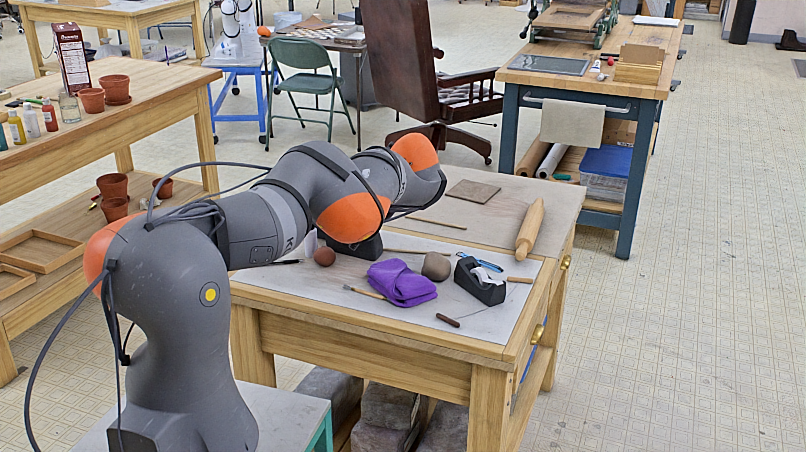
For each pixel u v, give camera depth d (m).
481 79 4.232
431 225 2.119
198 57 6.045
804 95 6.222
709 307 3.219
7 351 2.672
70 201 3.563
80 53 3.025
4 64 6.860
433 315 1.698
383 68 4.343
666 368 2.826
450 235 2.064
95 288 1.071
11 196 2.565
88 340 2.949
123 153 3.844
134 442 1.094
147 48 7.502
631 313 3.170
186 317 1.033
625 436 2.487
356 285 1.815
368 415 1.997
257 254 1.210
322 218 1.371
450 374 1.712
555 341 2.579
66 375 2.748
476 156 4.844
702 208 4.148
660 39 4.048
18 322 2.696
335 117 5.549
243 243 1.194
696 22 9.064
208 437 1.165
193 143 5.007
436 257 1.814
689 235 3.844
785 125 5.495
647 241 3.777
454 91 4.476
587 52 3.750
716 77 6.719
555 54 3.703
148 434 1.085
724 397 2.675
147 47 7.542
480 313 1.708
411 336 1.649
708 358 2.886
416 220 2.148
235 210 1.187
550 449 2.428
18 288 2.816
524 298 1.769
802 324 3.108
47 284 2.866
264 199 1.219
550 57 3.614
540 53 3.719
